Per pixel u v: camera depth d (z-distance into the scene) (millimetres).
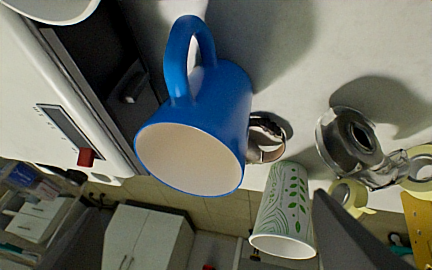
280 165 349
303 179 334
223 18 215
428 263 272
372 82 226
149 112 271
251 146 324
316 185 381
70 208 1531
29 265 1257
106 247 2593
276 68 240
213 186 226
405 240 2081
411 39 190
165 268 2382
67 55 165
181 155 246
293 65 233
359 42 202
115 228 2714
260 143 335
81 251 72
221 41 232
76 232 72
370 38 197
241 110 204
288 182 324
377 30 191
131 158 258
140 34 248
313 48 215
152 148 222
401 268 56
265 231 288
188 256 2974
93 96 193
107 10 207
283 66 237
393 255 59
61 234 3043
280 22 205
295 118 285
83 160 246
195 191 229
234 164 223
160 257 2454
